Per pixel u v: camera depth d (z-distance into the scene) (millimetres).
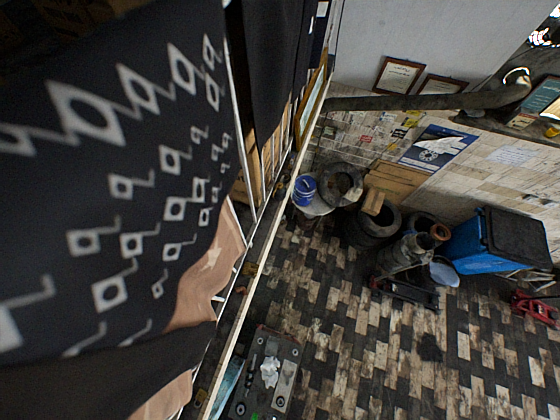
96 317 191
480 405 2485
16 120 138
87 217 167
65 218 154
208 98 277
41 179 142
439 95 1629
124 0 456
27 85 145
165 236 266
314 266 3123
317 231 3356
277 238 3292
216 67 292
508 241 2298
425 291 2922
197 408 824
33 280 143
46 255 147
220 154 356
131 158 188
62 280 159
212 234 372
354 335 2758
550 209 2324
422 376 2590
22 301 140
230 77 392
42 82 149
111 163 175
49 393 166
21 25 1919
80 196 160
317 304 2905
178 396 499
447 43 1452
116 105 179
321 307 2890
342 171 2764
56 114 150
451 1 1284
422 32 1446
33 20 1959
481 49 1423
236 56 490
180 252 309
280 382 1768
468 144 1994
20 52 1750
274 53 477
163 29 205
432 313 2892
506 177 2163
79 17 1464
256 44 441
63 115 152
